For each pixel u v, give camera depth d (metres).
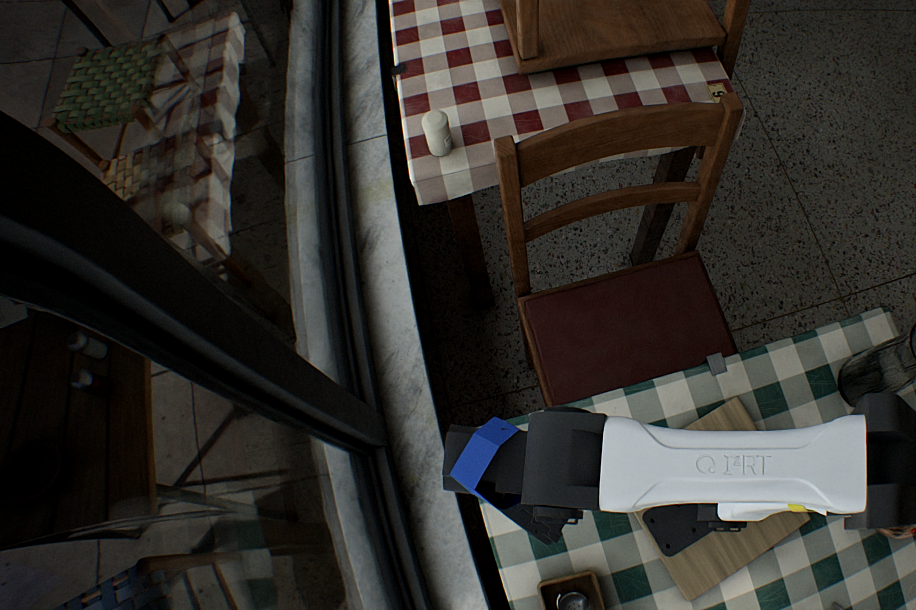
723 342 1.177
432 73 1.000
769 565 0.745
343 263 1.054
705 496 0.374
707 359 0.849
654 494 0.380
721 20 2.167
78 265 0.252
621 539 0.744
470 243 1.268
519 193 0.912
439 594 0.899
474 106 0.979
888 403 0.362
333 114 1.179
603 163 1.852
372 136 1.223
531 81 1.010
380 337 1.060
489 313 1.632
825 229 1.846
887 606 0.727
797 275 1.772
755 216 1.835
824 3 2.300
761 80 2.062
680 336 1.173
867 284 1.786
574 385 1.116
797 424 0.826
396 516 0.898
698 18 1.047
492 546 0.727
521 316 1.181
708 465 0.377
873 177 1.952
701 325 1.186
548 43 0.984
